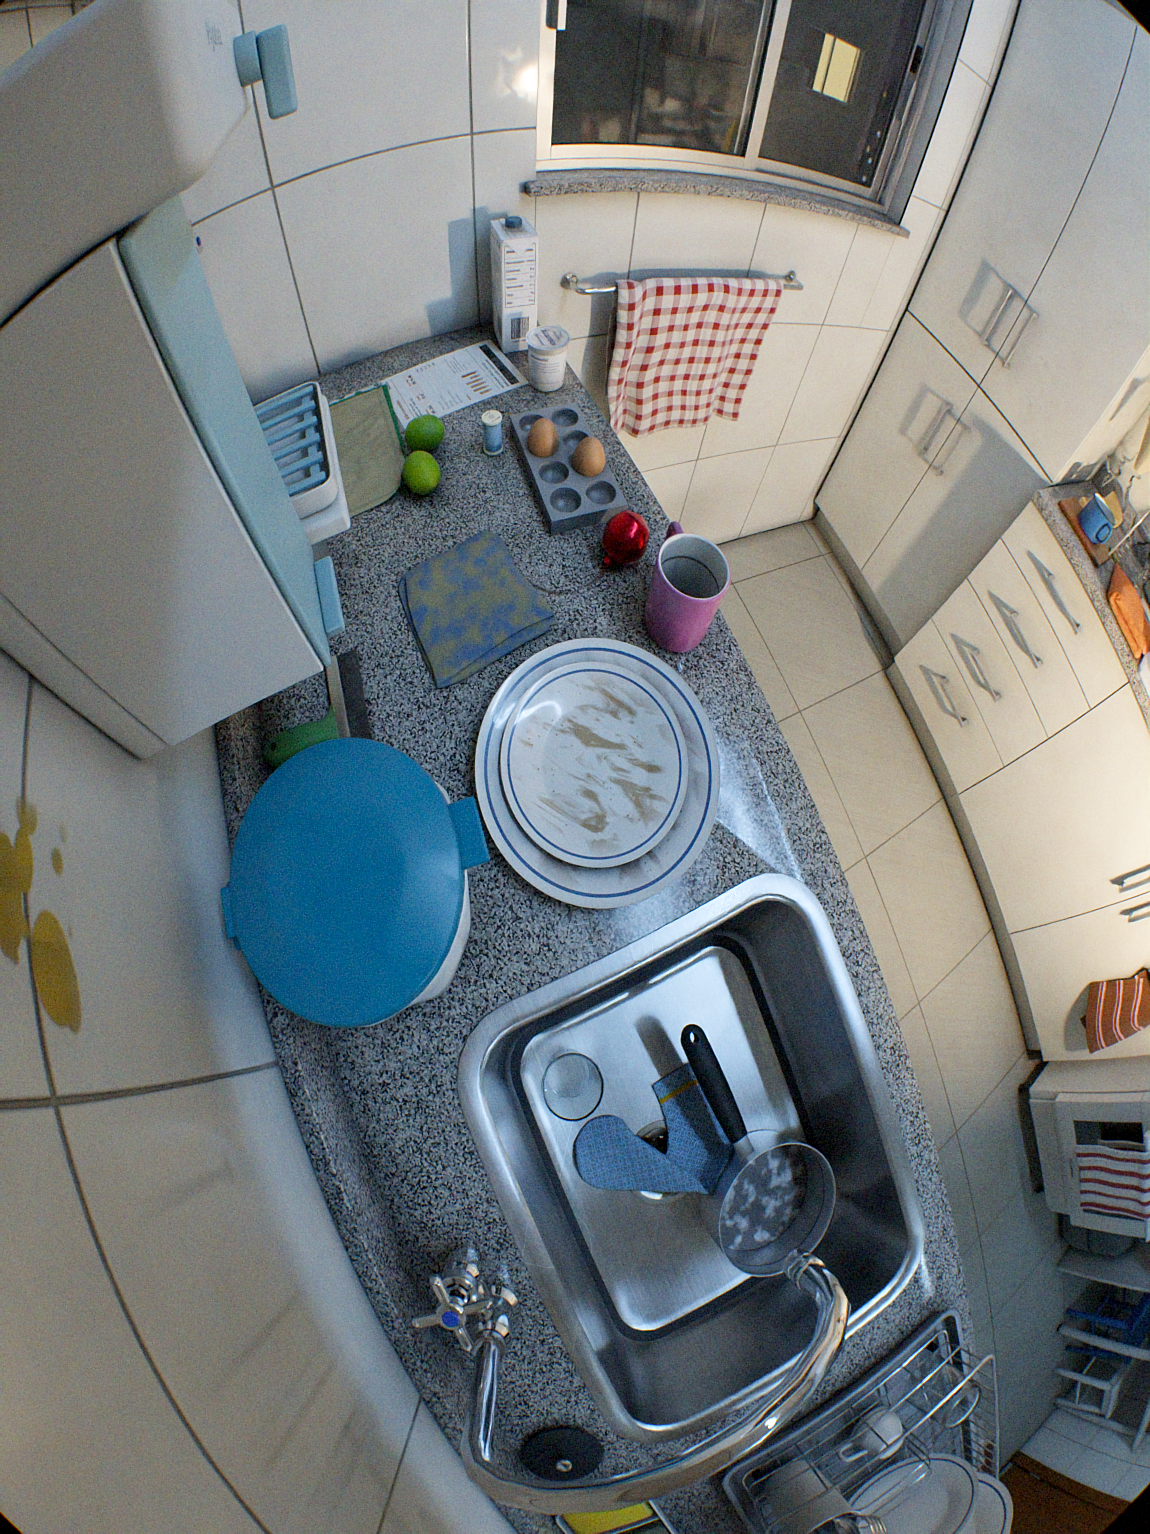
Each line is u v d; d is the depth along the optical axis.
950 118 0.463
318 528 0.355
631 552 0.589
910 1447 0.255
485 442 0.665
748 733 0.566
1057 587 0.858
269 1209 0.259
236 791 0.436
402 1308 0.314
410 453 0.680
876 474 1.398
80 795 0.226
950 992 1.305
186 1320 0.135
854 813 1.479
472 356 0.762
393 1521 0.132
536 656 0.558
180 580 0.215
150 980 0.246
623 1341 0.463
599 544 0.637
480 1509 0.206
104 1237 0.120
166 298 0.121
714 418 1.233
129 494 0.163
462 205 0.597
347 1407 0.193
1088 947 0.926
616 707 0.554
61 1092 0.139
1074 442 0.709
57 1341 0.059
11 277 0.061
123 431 0.140
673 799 0.517
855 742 1.554
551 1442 0.302
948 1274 0.361
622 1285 0.509
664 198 0.677
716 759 0.531
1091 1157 0.725
